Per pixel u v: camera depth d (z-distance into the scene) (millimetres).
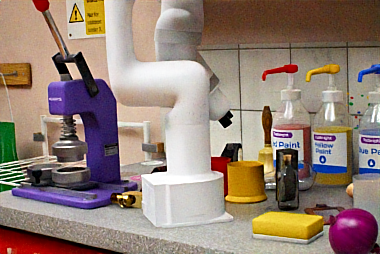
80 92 1557
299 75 1737
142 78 1303
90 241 1350
